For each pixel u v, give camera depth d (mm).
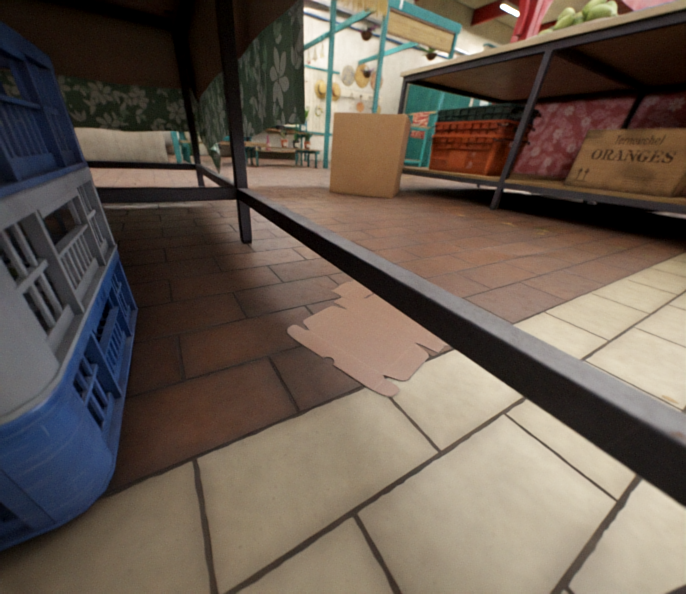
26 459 186
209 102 1326
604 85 2102
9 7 1071
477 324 223
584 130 2448
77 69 1228
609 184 1396
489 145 1868
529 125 1890
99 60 1247
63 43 1175
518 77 2051
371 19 6355
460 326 235
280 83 616
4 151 196
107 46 1239
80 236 329
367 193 2059
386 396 374
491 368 217
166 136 5269
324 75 6556
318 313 549
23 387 174
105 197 679
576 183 1502
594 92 2307
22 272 200
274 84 643
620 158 1344
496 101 2811
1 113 217
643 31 1169
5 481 184
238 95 711
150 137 3408
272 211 589
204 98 1408
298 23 504
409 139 8121
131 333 432
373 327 517
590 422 167
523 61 1721
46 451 194
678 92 1980
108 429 289
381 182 1991
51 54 1174
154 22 1231
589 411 167
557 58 1635
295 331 491
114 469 261
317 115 6895
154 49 1314
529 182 1632
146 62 1322
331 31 3759
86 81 1269
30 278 206
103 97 1320
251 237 909
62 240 278
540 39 1438
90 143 3176
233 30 648
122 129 1409
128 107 1382
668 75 1792
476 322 225
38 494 201
